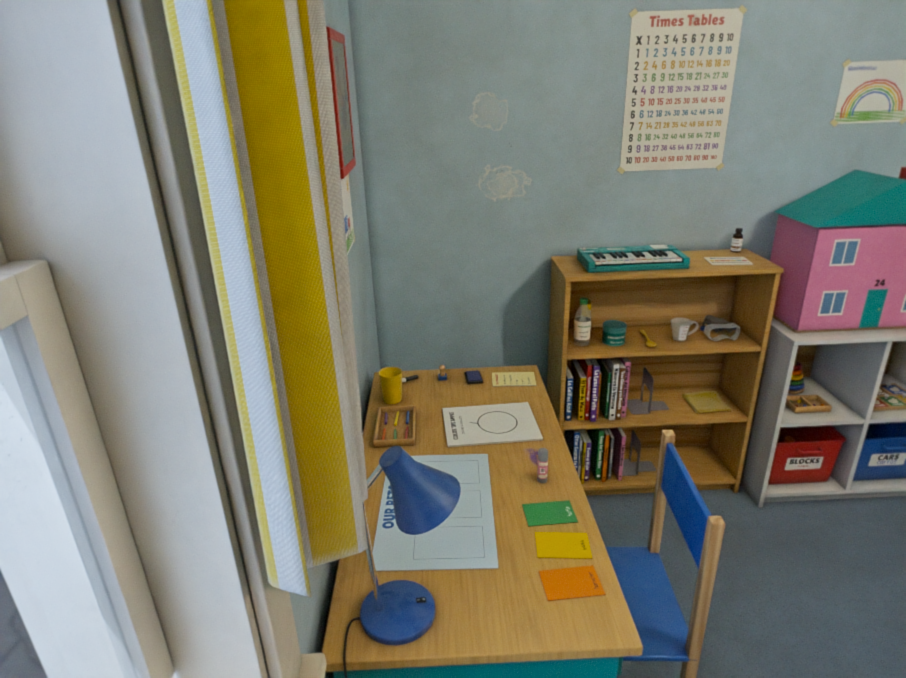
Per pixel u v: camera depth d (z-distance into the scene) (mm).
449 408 1919
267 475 665
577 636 1130
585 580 1252
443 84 2193
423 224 2396
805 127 2294
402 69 2168
